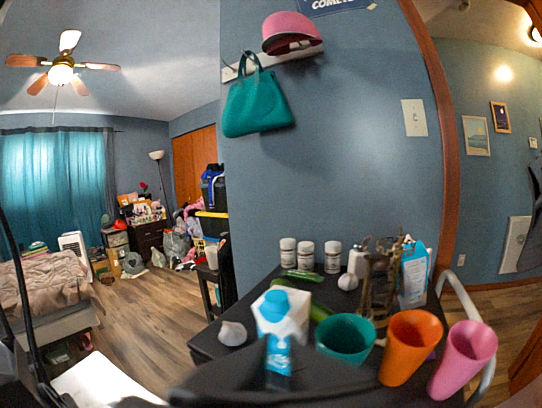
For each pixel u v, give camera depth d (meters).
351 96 0.509
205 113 2.930
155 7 0.776
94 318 0.926
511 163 0.712
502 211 0.823
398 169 0.476
